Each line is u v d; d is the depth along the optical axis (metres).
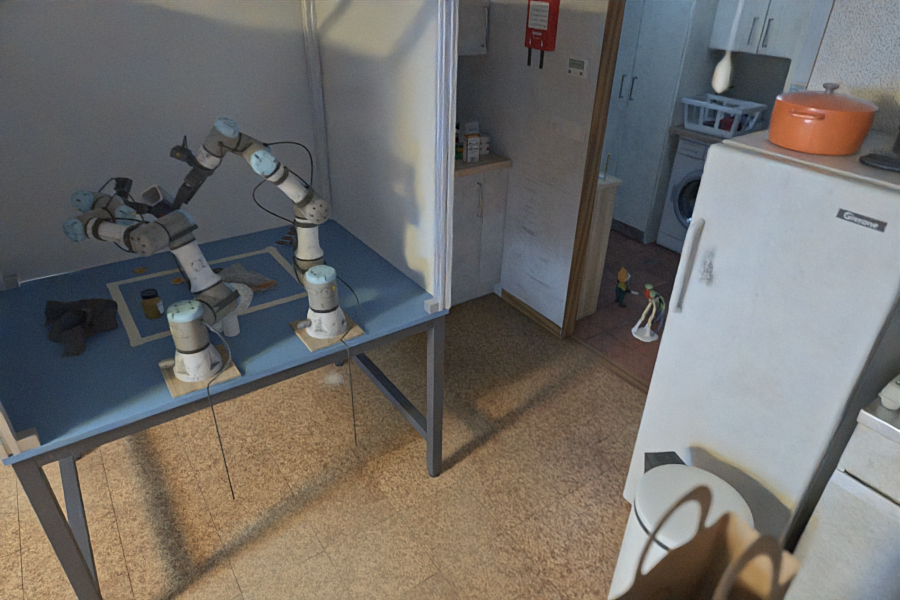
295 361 1.738
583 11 2.601
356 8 1.981
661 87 4.006
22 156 1.941
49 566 2.028
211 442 2.562
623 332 3.419
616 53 2.629
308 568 2.048
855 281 1.388
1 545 2.094
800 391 1.576
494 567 2.071
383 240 2.303
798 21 3.425
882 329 1.386
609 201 3.205
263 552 2.099
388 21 1.839
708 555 0.872
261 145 1.573
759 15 3.594
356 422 2.697
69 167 2.031
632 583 0.726
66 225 1.545
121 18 1.936
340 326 1.838
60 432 1.452
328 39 2.217
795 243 1.480
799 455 1.629
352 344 1.838
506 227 3.494
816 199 1.410
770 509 1.755
